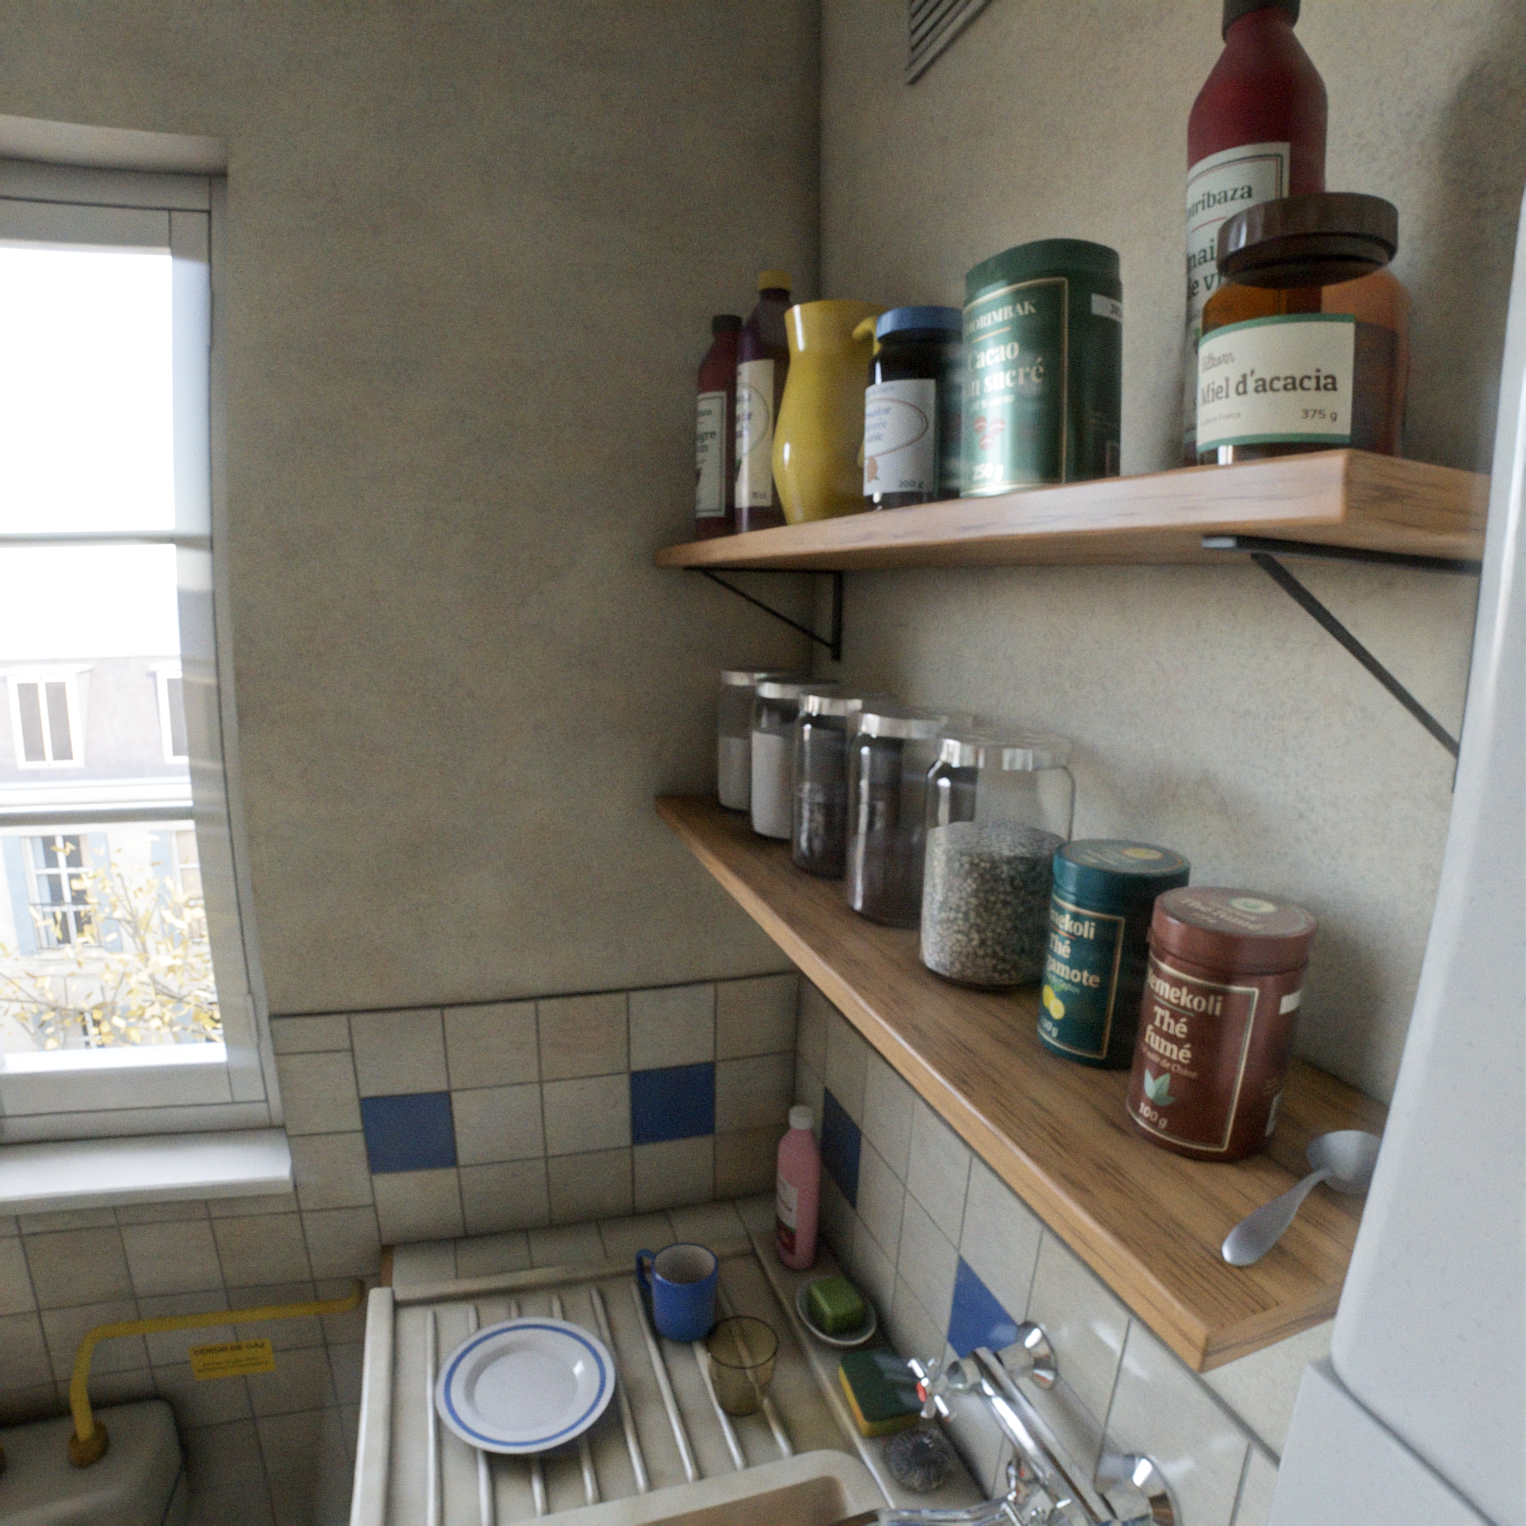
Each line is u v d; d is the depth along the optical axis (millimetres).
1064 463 434
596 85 982
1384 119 398
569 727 1113
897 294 913
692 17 998
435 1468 816
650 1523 759
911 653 934
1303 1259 318
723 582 1052
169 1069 1125
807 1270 1125
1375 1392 210
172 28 844
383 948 1090
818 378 726
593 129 992
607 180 1008
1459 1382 191
